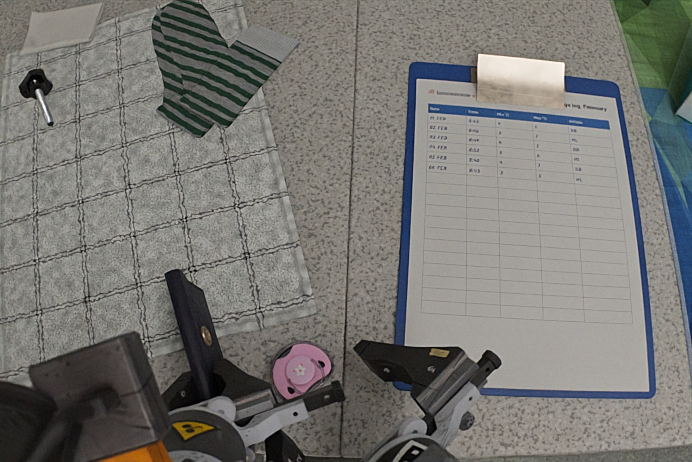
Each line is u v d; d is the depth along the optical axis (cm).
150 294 47.0
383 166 52.1
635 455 124.1
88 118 54.6
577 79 55.9
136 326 45.9
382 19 59.7
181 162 52.2
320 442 42.4
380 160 52.4
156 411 20.2
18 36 60.6
